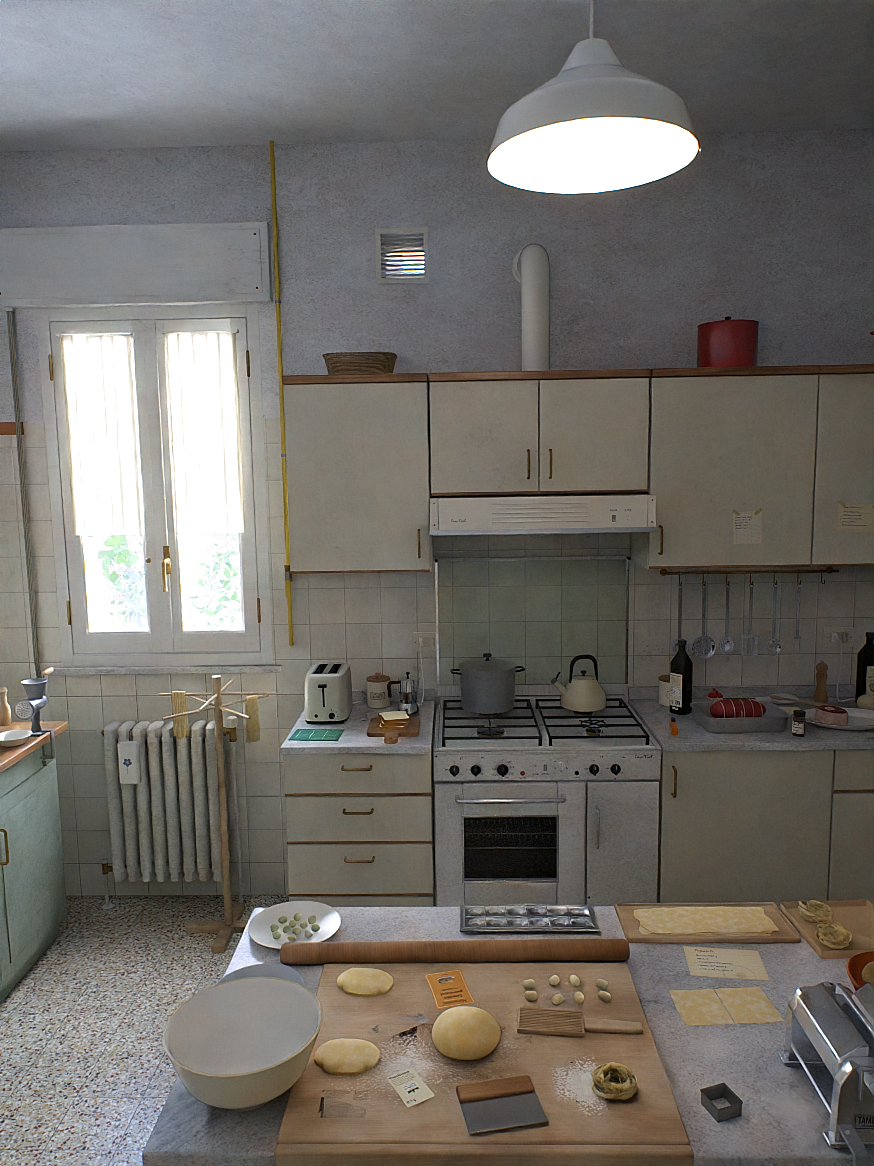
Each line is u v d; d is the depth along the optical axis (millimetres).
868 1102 1224
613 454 3140
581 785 3017
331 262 3398
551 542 3522
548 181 1541
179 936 3429
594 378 3117
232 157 3355
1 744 3042
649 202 3340
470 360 3435
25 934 3098
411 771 3046
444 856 3064
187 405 3449
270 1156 1252
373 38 2545
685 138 1393
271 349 3448
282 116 3088
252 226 3339
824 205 3326
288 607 3546
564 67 1348
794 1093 1355
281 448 3464
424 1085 1354
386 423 3145
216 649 3615
